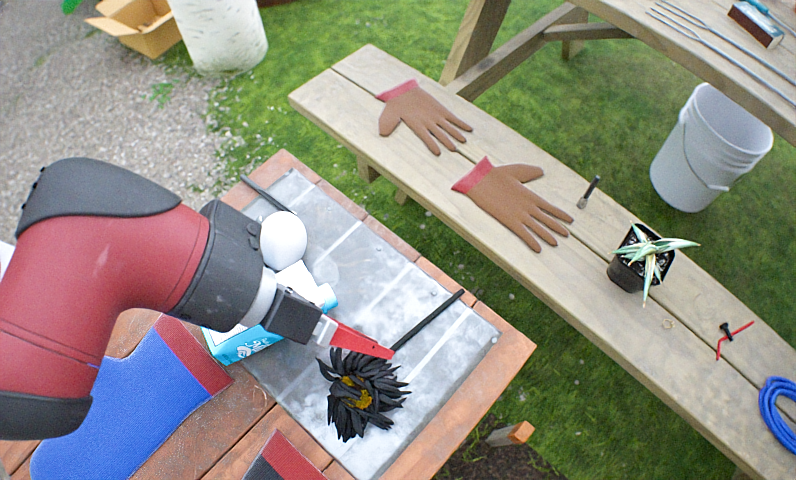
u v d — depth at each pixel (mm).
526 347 492
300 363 488
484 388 471
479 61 1120
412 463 434
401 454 439
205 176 1450
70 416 214
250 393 471
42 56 1931
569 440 1023
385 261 549
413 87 1002
